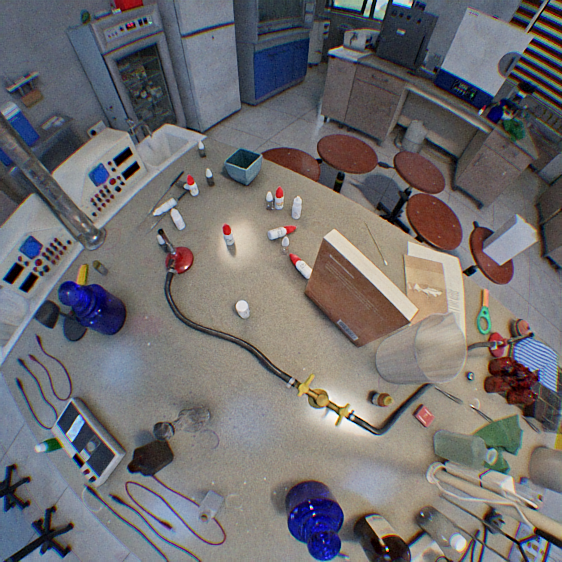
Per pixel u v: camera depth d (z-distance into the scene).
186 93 1.781
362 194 1.873
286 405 0.498
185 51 1.355
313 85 2.802
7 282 0.459
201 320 0.575
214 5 1.171
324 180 1.922
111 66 1.058
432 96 1.417
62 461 0.386
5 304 0.589
